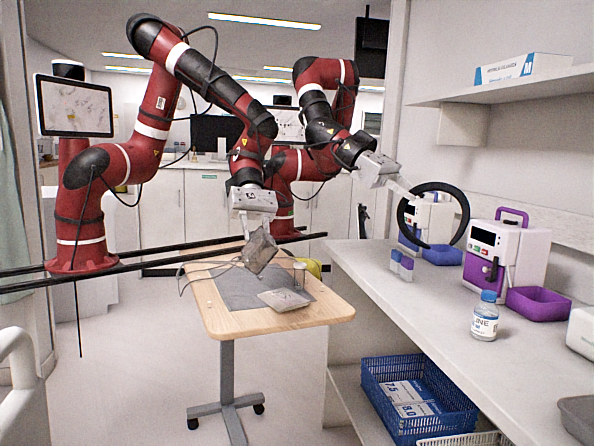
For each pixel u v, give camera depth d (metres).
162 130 1.255
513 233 0.964
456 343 0.795
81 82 1.127
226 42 5.345
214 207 3.529
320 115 1.178
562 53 1.112
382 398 1.372
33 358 0.625
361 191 3.790
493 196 1.355
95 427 1.724
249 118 0.997
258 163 1.076
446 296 1.046
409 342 1.772
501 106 1.349
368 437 1.304
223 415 1.715
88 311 2.743
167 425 1.755
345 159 0.944
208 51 5.946
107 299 2.802
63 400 1.889
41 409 0.645
